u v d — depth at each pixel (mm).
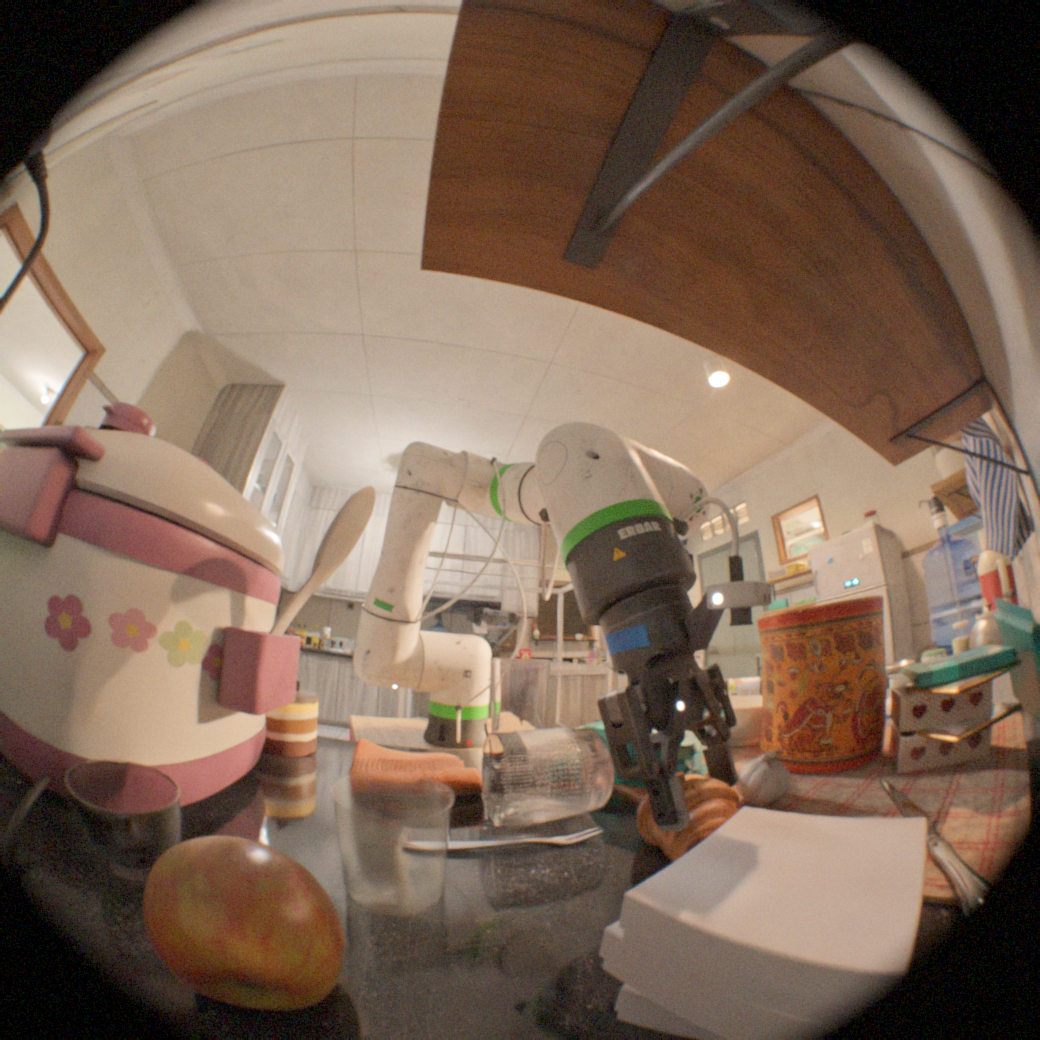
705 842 85
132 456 133
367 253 1341
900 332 140
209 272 1213
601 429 312
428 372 2223
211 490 186
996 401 104
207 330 1610
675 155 71
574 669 2373
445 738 655
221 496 196
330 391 2370
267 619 268
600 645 4433
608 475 275
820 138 53
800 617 271
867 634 217
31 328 806
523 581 4143
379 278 1497
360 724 724
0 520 61
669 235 148
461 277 1521
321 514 3862
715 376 1842
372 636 620
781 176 87
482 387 2365
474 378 2278
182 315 1390
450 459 672
